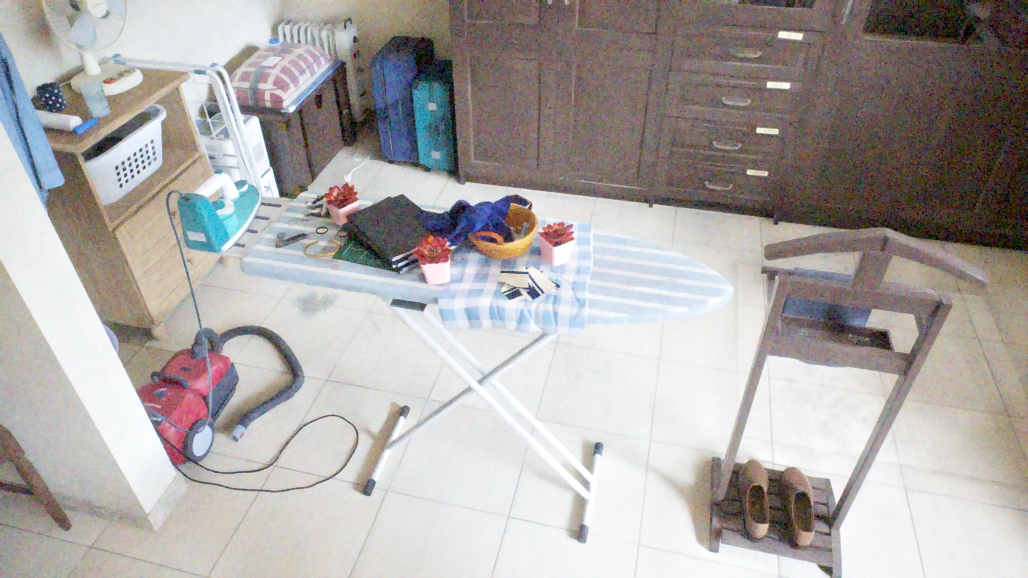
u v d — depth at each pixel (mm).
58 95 2433
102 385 1887
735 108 3129
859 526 2158
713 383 2626
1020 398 2543
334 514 2222
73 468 2078
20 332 1698
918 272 3120
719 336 2823
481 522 2191
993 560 2065
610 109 3272
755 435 2435
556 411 2534
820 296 1624
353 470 2351
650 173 3420
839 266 3162
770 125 3129
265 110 3409
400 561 2095
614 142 3369
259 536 2167
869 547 2103
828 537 2080
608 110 3278
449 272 1665
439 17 3875
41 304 1659
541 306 1607
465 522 2192
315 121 3667
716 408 2532
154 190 2689
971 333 2810
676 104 3180
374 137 4211
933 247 1499
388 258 1702
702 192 3415
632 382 2637
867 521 2170
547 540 2139
